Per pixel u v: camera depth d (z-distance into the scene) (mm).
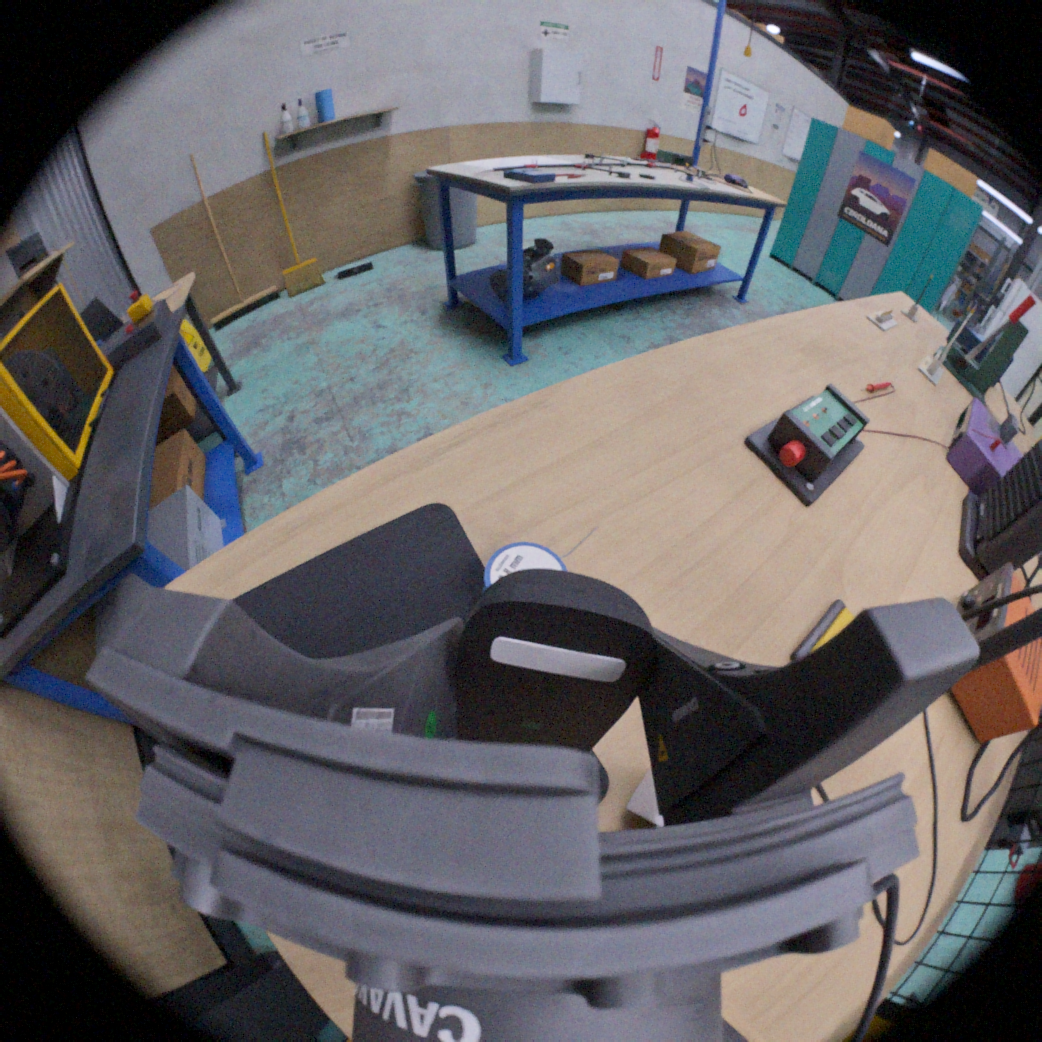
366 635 266
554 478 350
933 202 1366
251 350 1984
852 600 294
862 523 340
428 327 2014
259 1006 246
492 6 1141
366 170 2048
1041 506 190
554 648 109
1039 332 1104
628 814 213
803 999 101
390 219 2523
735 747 59
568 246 2757
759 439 377
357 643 263
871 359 542
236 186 1532
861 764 216
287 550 303
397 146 2001
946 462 414
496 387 1739
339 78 1273
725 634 280
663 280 2110
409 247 2758
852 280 2589
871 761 216
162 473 1015
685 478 356
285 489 1422
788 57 1896
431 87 1670
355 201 2221
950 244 1473
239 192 1585
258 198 1722
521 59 1688
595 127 2538
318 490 1423
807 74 2149
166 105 650
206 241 1699
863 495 361
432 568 296
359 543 304
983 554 285
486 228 3000
